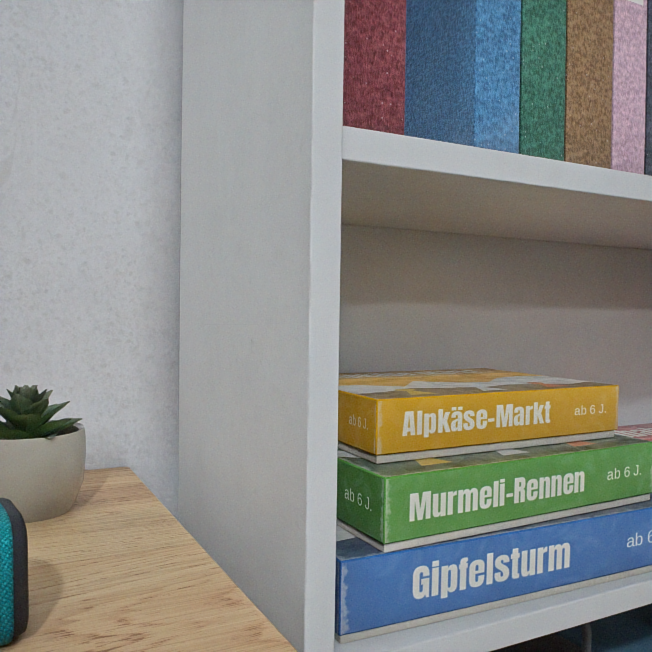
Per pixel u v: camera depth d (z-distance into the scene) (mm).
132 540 461
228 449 546
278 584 455
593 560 560
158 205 684
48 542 454
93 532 476
